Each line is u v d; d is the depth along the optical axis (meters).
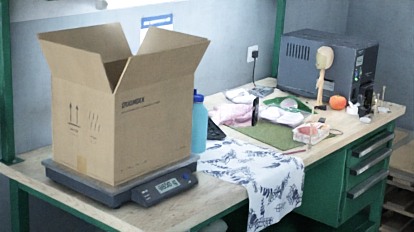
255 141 2.744
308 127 2.808
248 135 2.798
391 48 4.259
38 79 2.480
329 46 3.245
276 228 3.396
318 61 3.191
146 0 2.529
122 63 2.388
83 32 2.291
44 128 2.561
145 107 2.096
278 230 3.377
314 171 3.151
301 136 2.746
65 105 2.132
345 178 3.075
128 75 1.953
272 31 3.709
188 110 2.279
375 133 3.249
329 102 3.227
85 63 1.969
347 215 3.168
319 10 4.084
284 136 2.810
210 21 3.234
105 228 2.125
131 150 2.092
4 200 2.490
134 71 1.961
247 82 3.631
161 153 2.217
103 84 1.973
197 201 2.170
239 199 2.268
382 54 4.307
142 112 2.090
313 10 4.024
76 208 2.149
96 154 2.085
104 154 2.060
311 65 3.333
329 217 3.153
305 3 3.927
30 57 2.426
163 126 2.191
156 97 2.127
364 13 4.325
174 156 2.279
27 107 2.471
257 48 3.573
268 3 3.608
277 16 3.665
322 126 2.832
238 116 2.952
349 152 3.032
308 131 2.759
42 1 2.409
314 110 3.203
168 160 2.257
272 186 2.399
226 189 2.273
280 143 2.725
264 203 2.377
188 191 2.240
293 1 3.812
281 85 3.481
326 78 3.295
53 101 2.167
